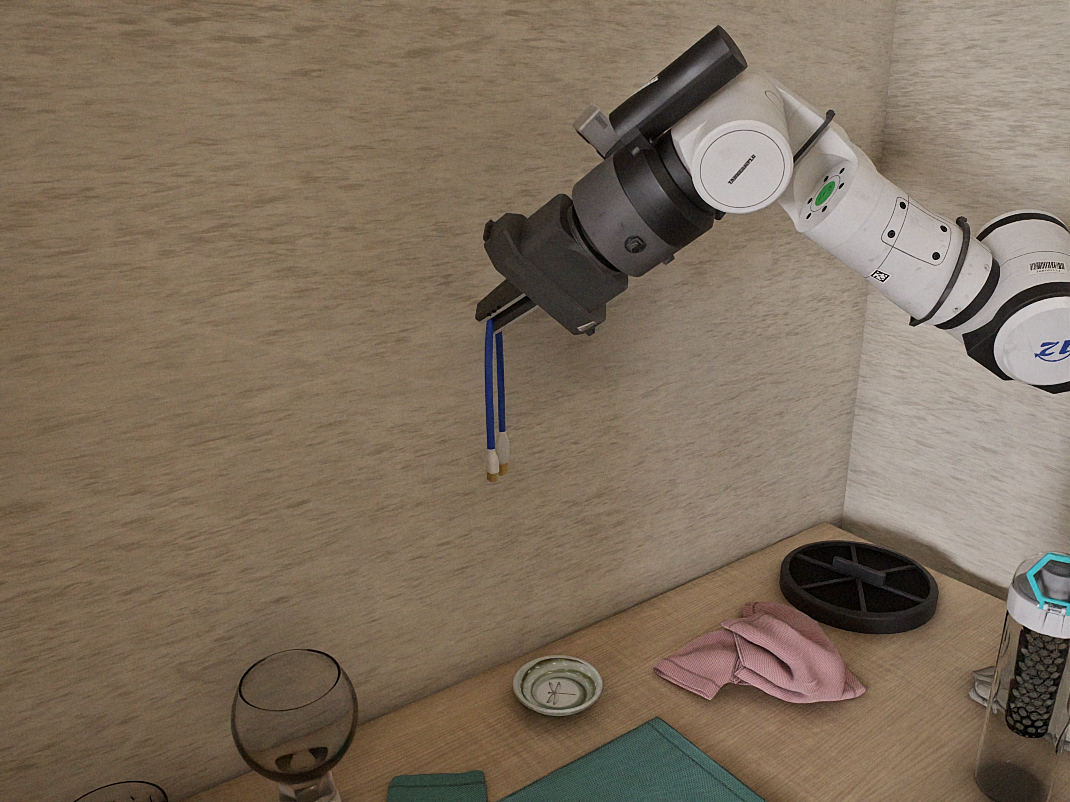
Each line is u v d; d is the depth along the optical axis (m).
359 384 0.782
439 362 0.825
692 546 1.124
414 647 0.900
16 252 0.596
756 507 1.183
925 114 1.076
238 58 0.647
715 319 1.034
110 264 0.634
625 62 0.857
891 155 1.128
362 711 0.883
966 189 1.053
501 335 0.787
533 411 0.908
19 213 0.591
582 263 0.652
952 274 0.595
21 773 0.693
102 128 0.607
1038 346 0.581
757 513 1.188
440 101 0.753
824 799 0.767
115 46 0.597
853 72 1.062
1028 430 1.050
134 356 0.662
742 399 1.103
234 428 0.724
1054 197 0.968
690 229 0.606
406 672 0.903
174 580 0.729
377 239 0.754
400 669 0.897
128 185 0.627
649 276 0.953
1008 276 0.601
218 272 0.682
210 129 0.650
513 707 0.900
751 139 0.533
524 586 0.968
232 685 0.787
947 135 1.058
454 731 0.866
